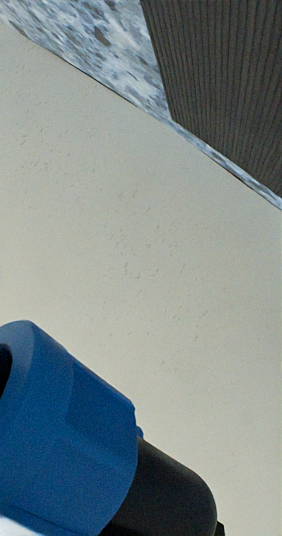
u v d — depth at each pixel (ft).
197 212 1.387
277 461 1.296
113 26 0.896
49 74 1.502
